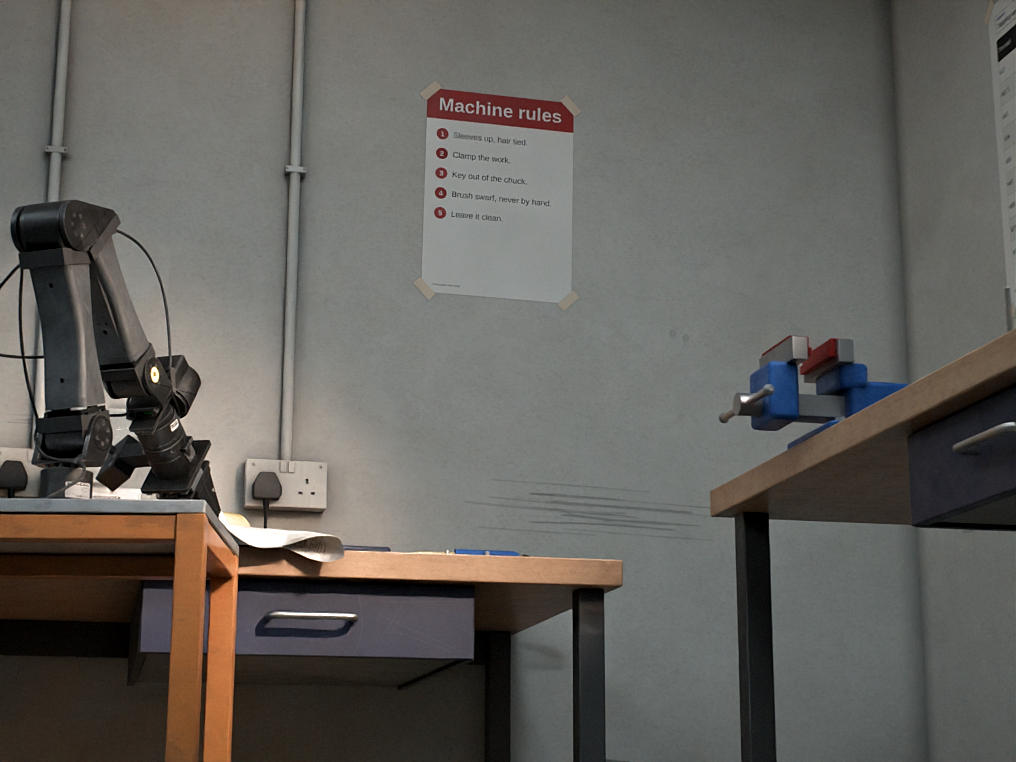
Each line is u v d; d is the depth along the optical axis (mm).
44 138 3355
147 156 3394
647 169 3634
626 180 3618
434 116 3550
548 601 2846
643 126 3654
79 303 2263
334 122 3498
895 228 3737
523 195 3556
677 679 3405
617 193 3606
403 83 3551
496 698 3244
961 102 3502
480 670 3320
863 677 3494
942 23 3603
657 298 3574
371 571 2586
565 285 3534
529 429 3449
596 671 2661
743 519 2622
